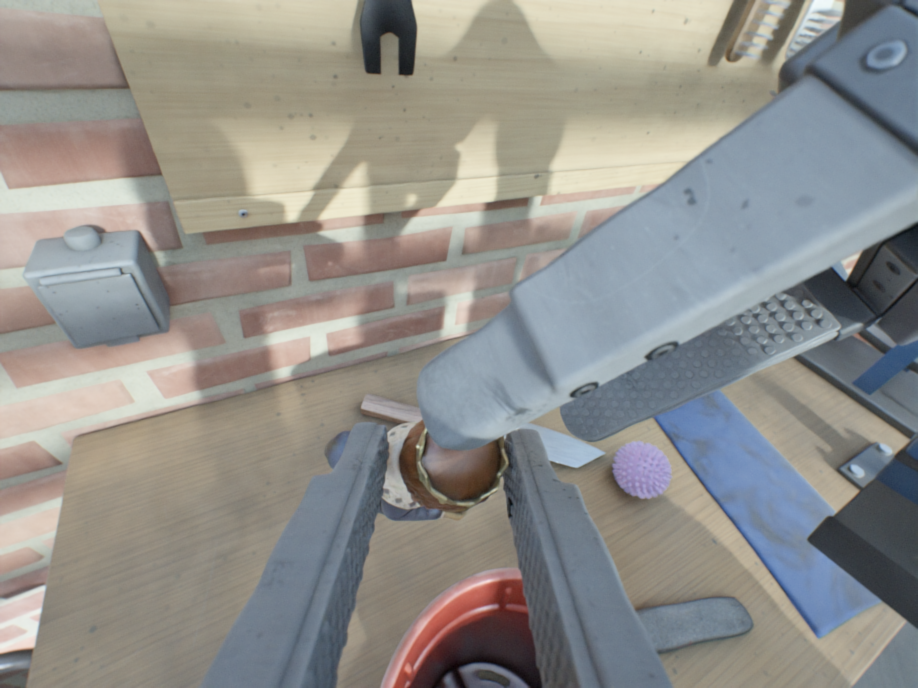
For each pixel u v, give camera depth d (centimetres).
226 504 42.1
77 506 40.3
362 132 37.2
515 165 47.3
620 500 47.8
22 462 45.1
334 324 53.0
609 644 6.9
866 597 42.7
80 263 31.0
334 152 37.2
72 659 32.0
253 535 40.2
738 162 6.5
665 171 59.6
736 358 14.1
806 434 59.0
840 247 5.9
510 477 13.3
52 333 38.2
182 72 29.0
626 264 7.3
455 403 9.5
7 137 28.5
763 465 53.7
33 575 57.1
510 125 43.6
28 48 26.3
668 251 6.9
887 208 5.4
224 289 42.9
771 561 44.3
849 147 5.7
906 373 70.2
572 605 7.7
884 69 5.5
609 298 7.4
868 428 61.4
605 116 48.6
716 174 6.7
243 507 42.1
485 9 35.3
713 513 48.0
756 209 6.2
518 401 8.5
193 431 47.8
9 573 55.3
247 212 36.7
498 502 45.8
